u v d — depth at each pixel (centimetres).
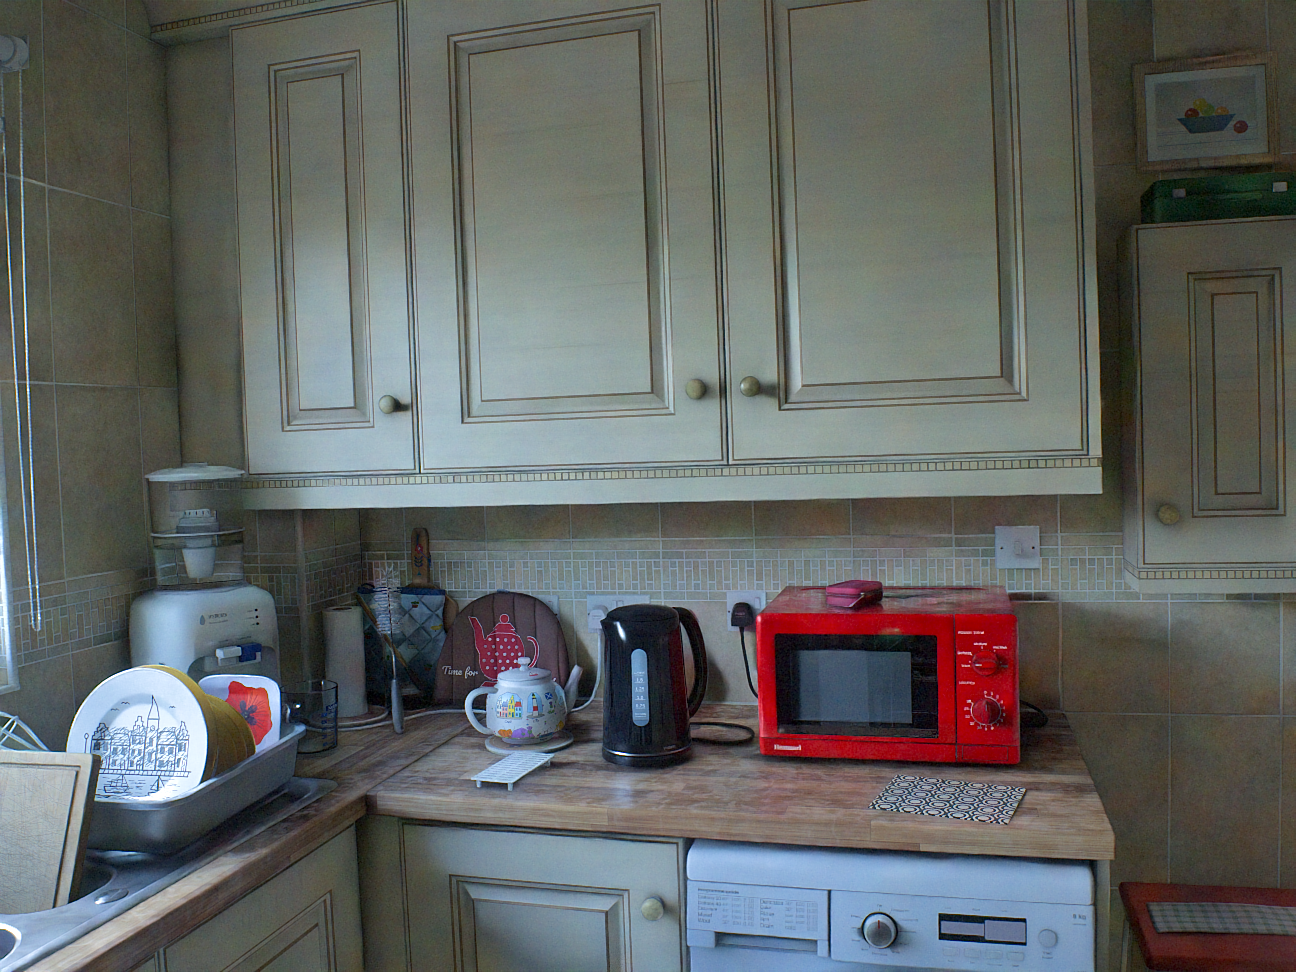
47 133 190.9
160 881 142.9
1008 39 173.6
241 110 211.9
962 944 153.9
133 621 202.7
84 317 199.5
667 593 235.2
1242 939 178.1
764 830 162.4
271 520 232.3
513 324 198.7
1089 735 213.3
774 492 187.4
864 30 179.3
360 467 208.5
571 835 174.3
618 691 190.0
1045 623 214.5
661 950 171.0
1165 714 209.3
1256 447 186.4
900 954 156.1
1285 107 197.9
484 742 209.0
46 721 188.2
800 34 182.1
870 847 158.3
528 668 207.4
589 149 193.1
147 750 163.5
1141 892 199.1
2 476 180.2
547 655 234.6
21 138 177.2
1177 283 188.4
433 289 202.5
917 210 178.5
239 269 213.9
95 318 202.2
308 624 232.7
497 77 197.2
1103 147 207.1
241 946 152.1
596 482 196.0
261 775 173.7
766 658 188.0
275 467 213.6
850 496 184.0
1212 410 188.3
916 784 173.9
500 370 199.8
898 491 181.8
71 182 196.5
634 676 188.6
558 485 198.0
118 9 208.2
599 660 237.0
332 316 208.7
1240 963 170.8
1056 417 174.2
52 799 147.4
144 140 215.5
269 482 214.6
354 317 207.9
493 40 198.0
